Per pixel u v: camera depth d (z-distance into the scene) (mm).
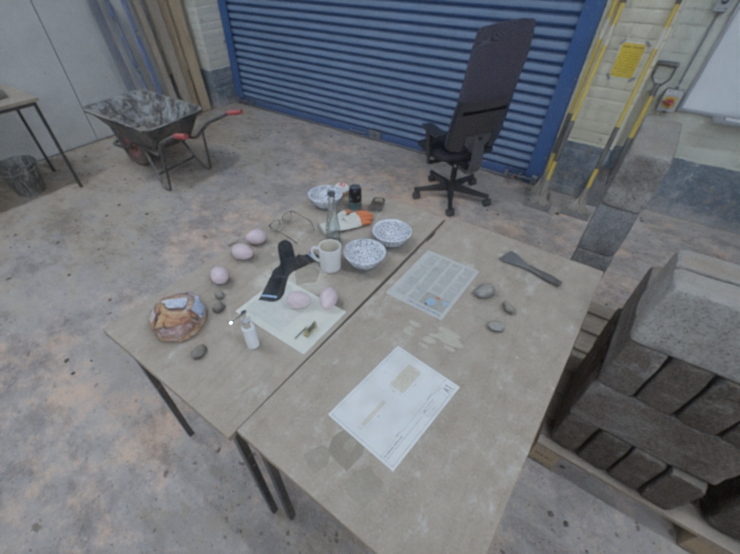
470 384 1020
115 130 3168
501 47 2228
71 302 2316
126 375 1931
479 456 882
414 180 3394
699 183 2722
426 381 1027
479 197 3170
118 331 1167
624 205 1423
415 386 1016
